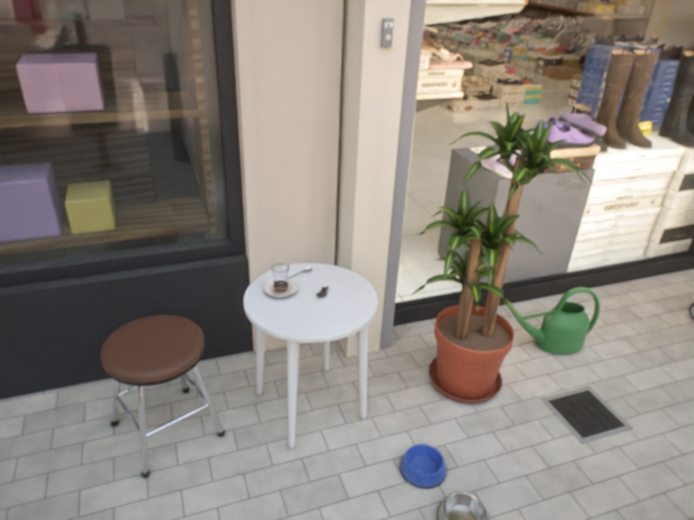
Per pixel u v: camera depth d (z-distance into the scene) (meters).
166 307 2.135
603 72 5.446
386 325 2.372
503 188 2.541
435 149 4.789
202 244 2.143
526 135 1.684
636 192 2.968
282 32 1.771
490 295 2.051
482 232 1.927
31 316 1.968
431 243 3.294
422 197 3.881
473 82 6.145
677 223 3.125
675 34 7.566
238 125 1.938
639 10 7.449
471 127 5.401
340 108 2.015
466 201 1.899
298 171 2.025
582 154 2.611
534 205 2.657
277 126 1.915
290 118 1.917
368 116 1.861
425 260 3.116
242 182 2.032
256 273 2.176
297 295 1.873
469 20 10.142
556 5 8.134
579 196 2.730
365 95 1.821
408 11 1.735
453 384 2.152
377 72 1.797
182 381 2.102
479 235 1.778
